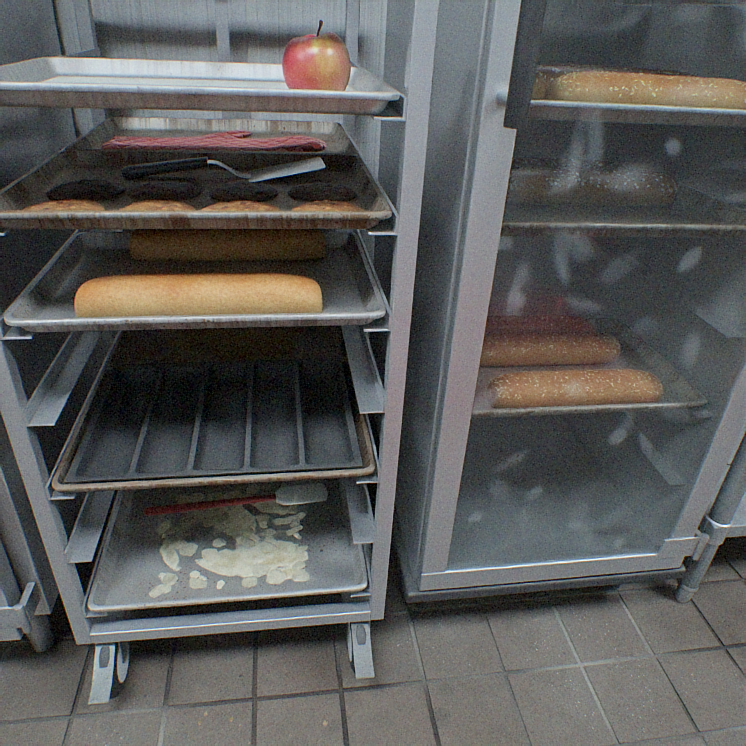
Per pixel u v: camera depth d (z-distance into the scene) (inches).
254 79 34.65
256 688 43.52
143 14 46.78
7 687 42.36
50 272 32.75
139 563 41.89
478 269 30.44
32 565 38.48
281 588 40.70
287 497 47.67
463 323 31.92
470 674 45.12
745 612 50.98
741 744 41.32
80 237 37.80
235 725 41.01
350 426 38.06
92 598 38.16
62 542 34.91
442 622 48.93
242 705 42.24
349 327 41.66
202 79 34.17
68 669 43.81
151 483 33.12
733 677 45.71
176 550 43.07
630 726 42.16
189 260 36.74
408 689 43.86
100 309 28.61
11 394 29.41
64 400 32.50
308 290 30.08
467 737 41.05
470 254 29.96
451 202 31.42
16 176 37.57
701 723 42.52
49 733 39.82
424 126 25.69
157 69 33.87
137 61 33.65
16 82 22.61
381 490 35.97
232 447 37.35
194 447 35.51
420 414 40.09
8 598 37.26
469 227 29.23
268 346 48.91
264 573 41.63
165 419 39.40
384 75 49.38
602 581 44.94
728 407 37.71
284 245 37.06
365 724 41.51
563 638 48.12
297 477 34.32
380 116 25.54
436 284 34.97
